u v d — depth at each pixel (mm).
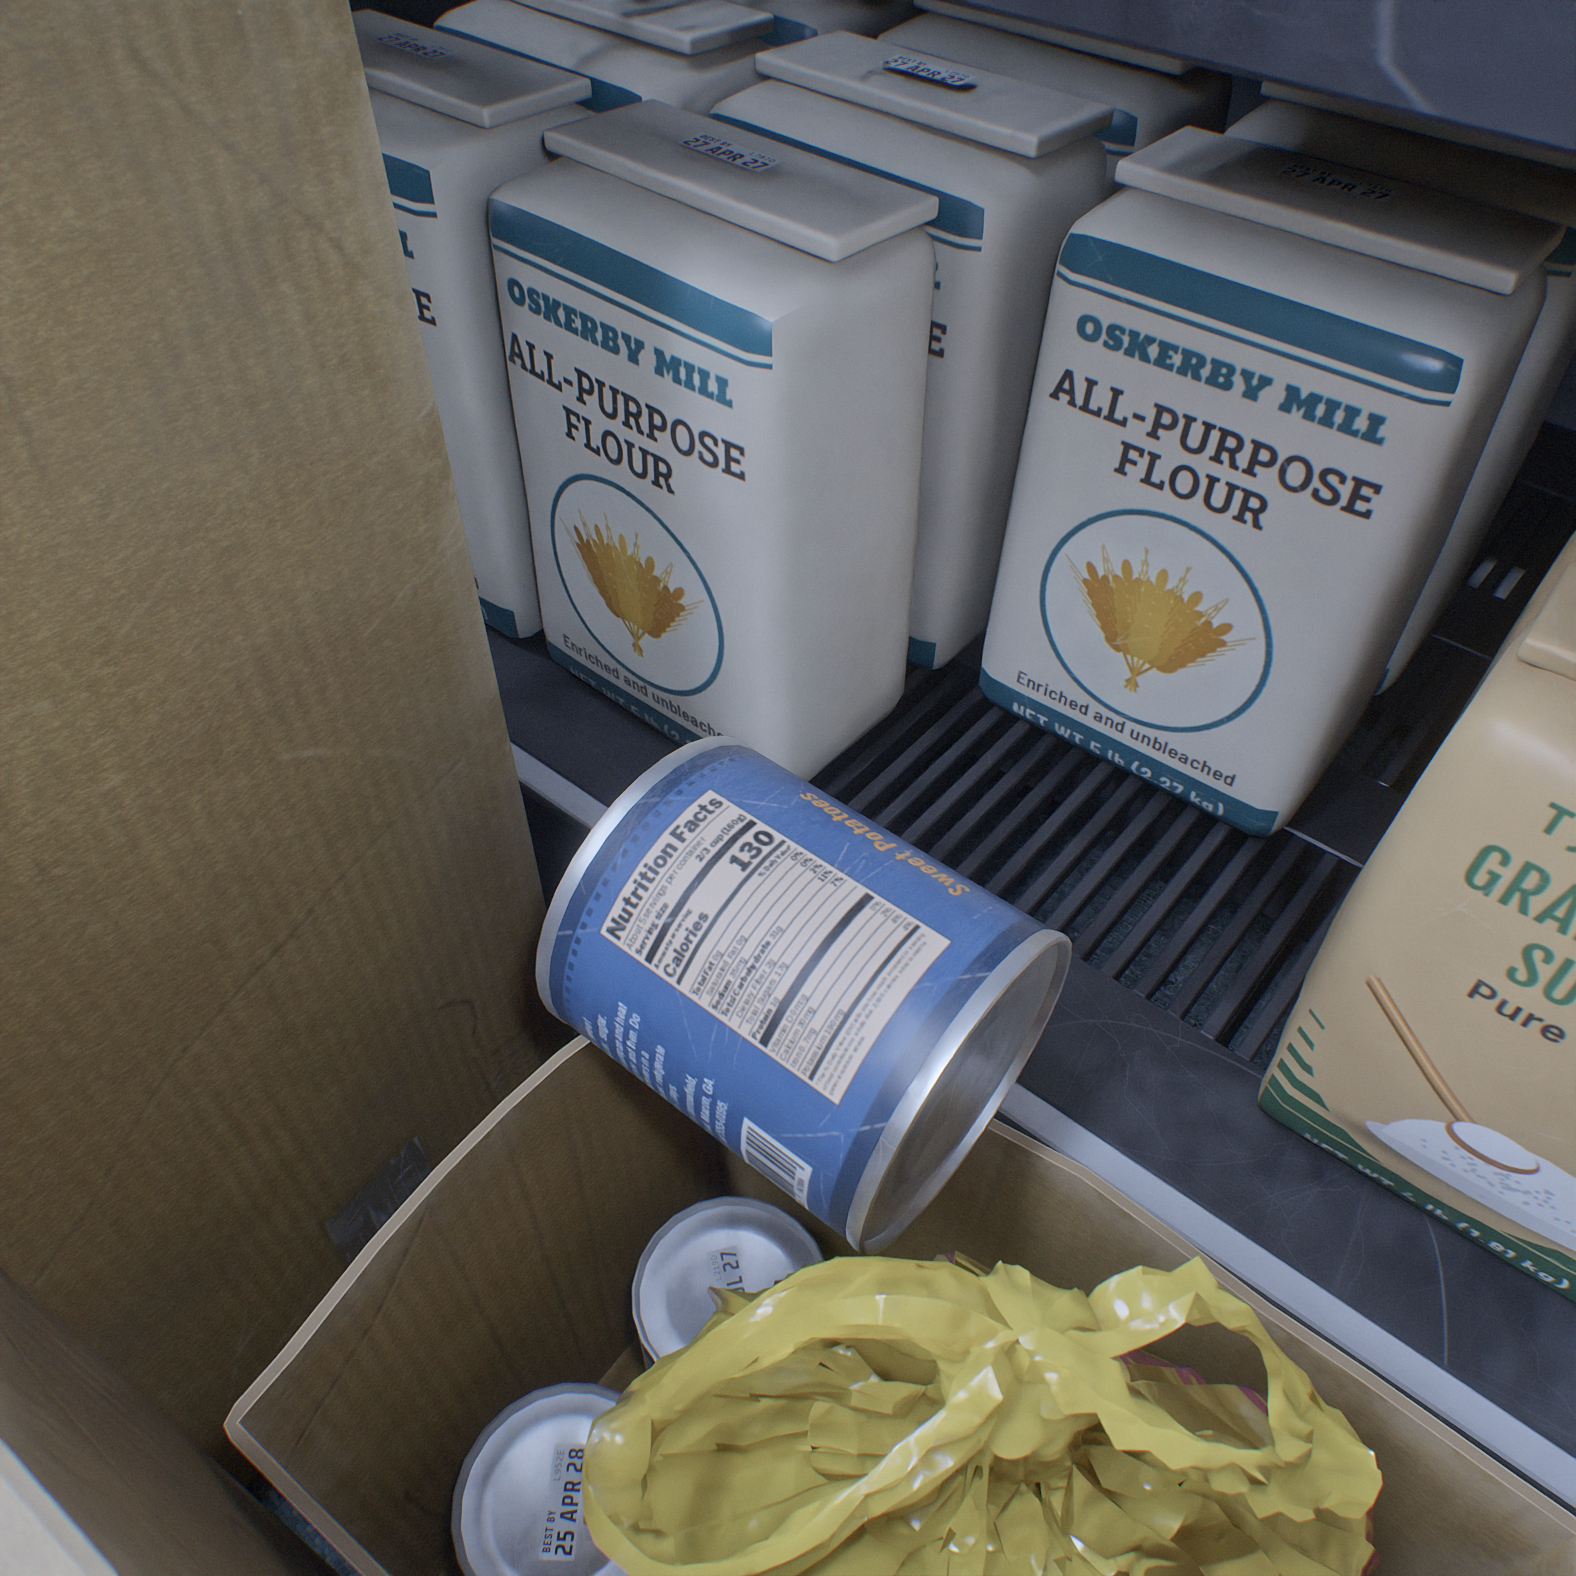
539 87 455
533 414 461
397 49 481
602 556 477
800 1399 268
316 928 410
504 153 449
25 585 278
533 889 514
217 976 383
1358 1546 298
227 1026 398
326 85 287
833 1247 533
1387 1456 360
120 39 245
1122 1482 260
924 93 455
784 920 329
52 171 245
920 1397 255
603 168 415
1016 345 469
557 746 541
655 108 444
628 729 548
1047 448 455
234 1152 430
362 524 352
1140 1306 221
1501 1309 381
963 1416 199
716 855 341
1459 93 176
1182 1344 401
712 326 375
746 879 336
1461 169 435
